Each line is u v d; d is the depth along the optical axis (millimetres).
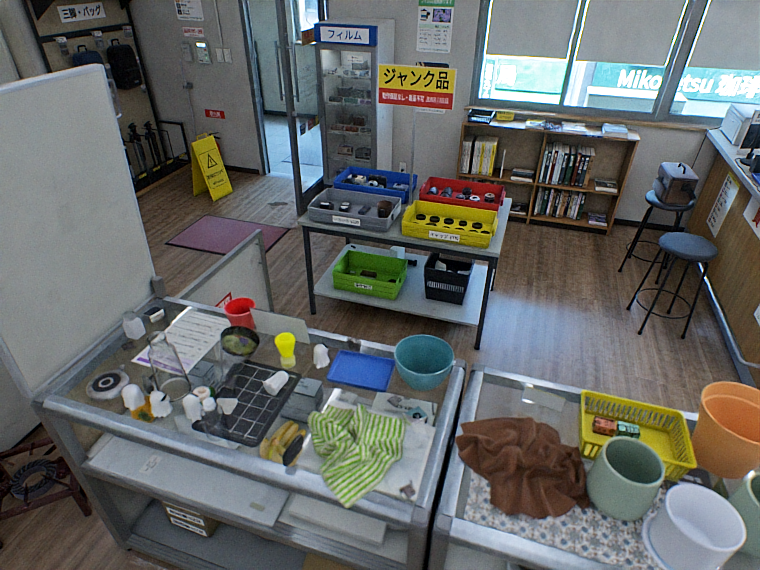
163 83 5073
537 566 1086
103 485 1751
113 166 1529
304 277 3655
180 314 2121
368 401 1862
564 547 1097
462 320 2936
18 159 1232
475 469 1259
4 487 2032
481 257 2634
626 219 4353
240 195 4877
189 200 4771
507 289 3541
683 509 1120
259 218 4459
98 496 1738
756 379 2649
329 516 1451
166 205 4674
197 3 4483
